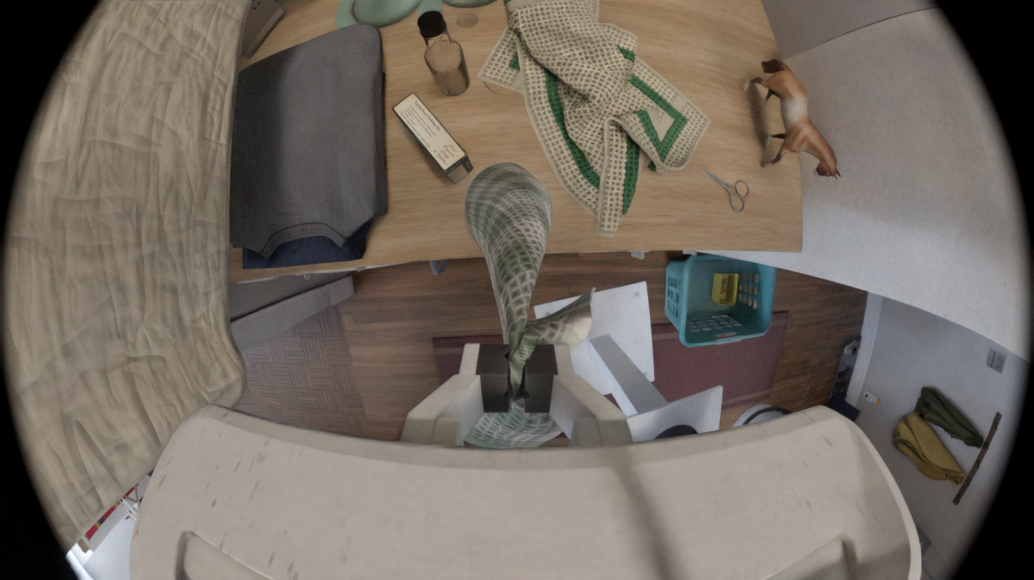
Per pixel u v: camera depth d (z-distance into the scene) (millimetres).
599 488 51
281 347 1409
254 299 700
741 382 1536
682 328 1157
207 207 177
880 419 1206
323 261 404
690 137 399
